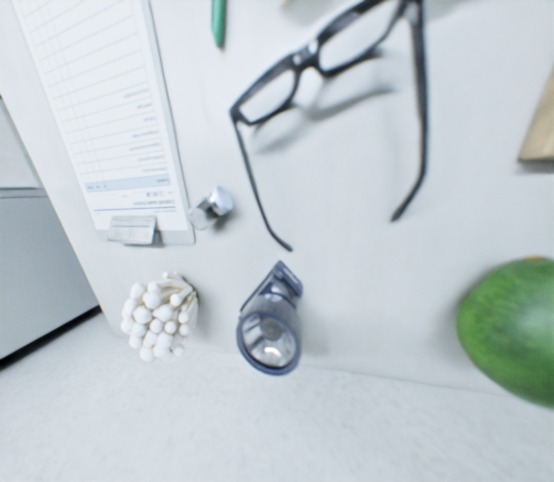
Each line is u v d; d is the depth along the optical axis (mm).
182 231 220
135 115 188
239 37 144
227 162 179
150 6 155
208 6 143
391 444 155
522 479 128
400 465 143
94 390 254
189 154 189
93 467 174
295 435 171
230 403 208
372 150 142
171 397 226
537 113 110
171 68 167
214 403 211
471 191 132
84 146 222
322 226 172
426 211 144
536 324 103
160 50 164
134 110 187
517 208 128
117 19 163
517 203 127
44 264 365
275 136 159
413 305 170
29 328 342
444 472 137
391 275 168
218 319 256
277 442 169
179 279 234
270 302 161
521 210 128
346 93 135
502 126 118
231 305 240
